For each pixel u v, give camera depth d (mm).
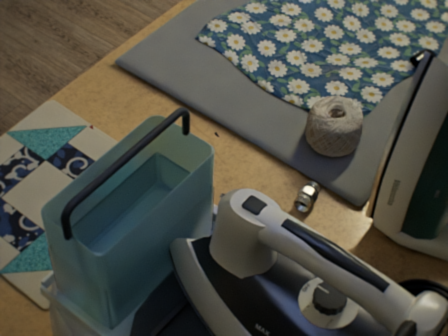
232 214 608
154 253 735
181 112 722
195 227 784
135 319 716
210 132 1078
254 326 642
